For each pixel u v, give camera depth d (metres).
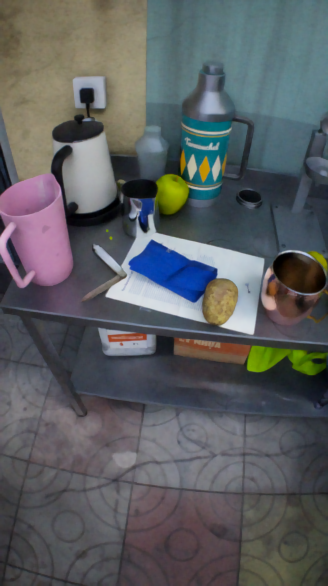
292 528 0.966
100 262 0.713
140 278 0.688
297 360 1.161
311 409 1.045
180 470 1.104
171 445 1.163
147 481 1.072
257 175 0.898
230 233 0.793
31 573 0.818
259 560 0.896
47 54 0.703
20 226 0.528
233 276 0.705
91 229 0.779
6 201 0.568
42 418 1.190
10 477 1.029
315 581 0.832
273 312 0.598
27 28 0.644
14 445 1.109
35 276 0.637
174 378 1.105
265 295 0.599
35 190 0.605
